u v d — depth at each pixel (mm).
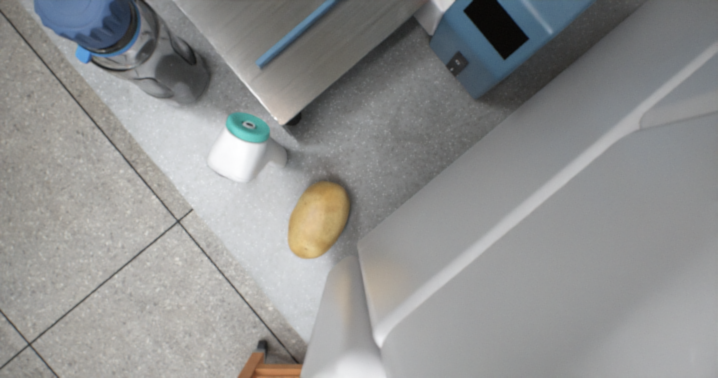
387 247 260
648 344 56
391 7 364
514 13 324
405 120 437
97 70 429
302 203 395
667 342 56
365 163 436
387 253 242
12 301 1317
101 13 259
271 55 355
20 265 1316
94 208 1319
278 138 434
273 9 361
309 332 437
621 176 104
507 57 342
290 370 1130
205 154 433
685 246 65
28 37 1308
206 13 360
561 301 76
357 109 435
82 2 258
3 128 1310
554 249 96
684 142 95
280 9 362
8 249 1315
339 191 397
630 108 147
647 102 142
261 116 433
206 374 1333
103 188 1319
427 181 438
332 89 435
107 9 260
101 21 260
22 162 1312
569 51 440
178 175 432
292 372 1130
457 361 84
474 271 119
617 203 93
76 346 1323
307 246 392
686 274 60
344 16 363
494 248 124
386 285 179
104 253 1321
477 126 438
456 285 120
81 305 1322
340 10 363
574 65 386
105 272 1322
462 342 89
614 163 114
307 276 436
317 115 435
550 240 101
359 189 437
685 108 116
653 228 75
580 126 176
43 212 1316
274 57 362
